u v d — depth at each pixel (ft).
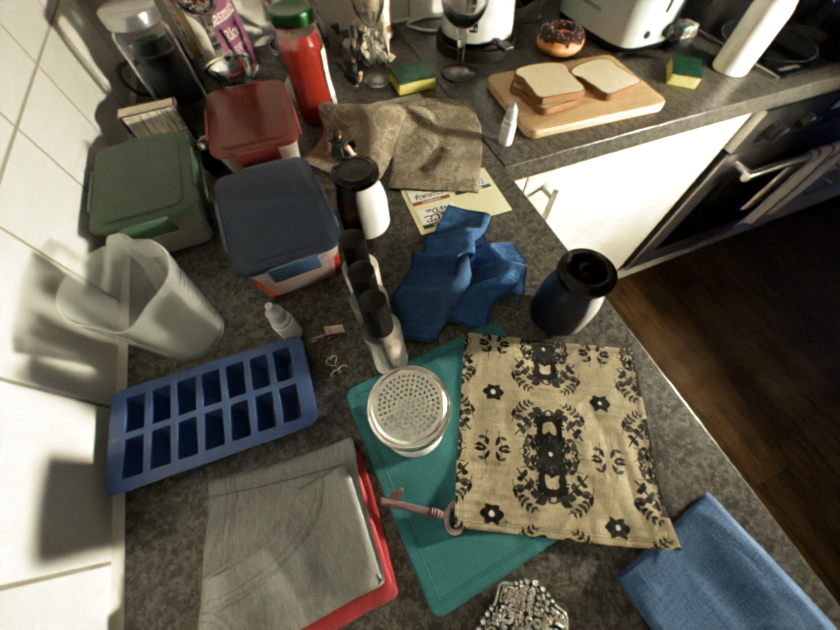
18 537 0.745
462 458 1.074
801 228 5.520
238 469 1.071
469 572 0.935
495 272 1.371
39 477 0.832
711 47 2.423
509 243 1.487
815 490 3.659
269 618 0.849
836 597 3.208
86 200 1.357
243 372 1.192
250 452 1.096
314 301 1.373
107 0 1.960
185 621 0.891
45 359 0.956
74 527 0.871
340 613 0.872
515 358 1.237
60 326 1.041
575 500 1.017
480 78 2.196
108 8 1.490
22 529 0.758
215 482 1.036
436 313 1.262
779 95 2.173
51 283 1.063
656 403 1.175
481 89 2.132
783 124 2.416
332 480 0.992
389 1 2.229
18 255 0.984
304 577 0.894
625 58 2.333
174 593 0.919
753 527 0.995
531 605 0.884
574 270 1.070
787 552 0.965
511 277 1.281
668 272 5.077
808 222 5.586
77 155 1.396
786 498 3.623
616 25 2.242
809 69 2.247
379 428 0.825
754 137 2.516
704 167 2.768
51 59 1.438
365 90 2.125
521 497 1.021
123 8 1.488
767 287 4.951
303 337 1.295
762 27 1.984
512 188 1.694
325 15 2.417
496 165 1.779
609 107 1.951
